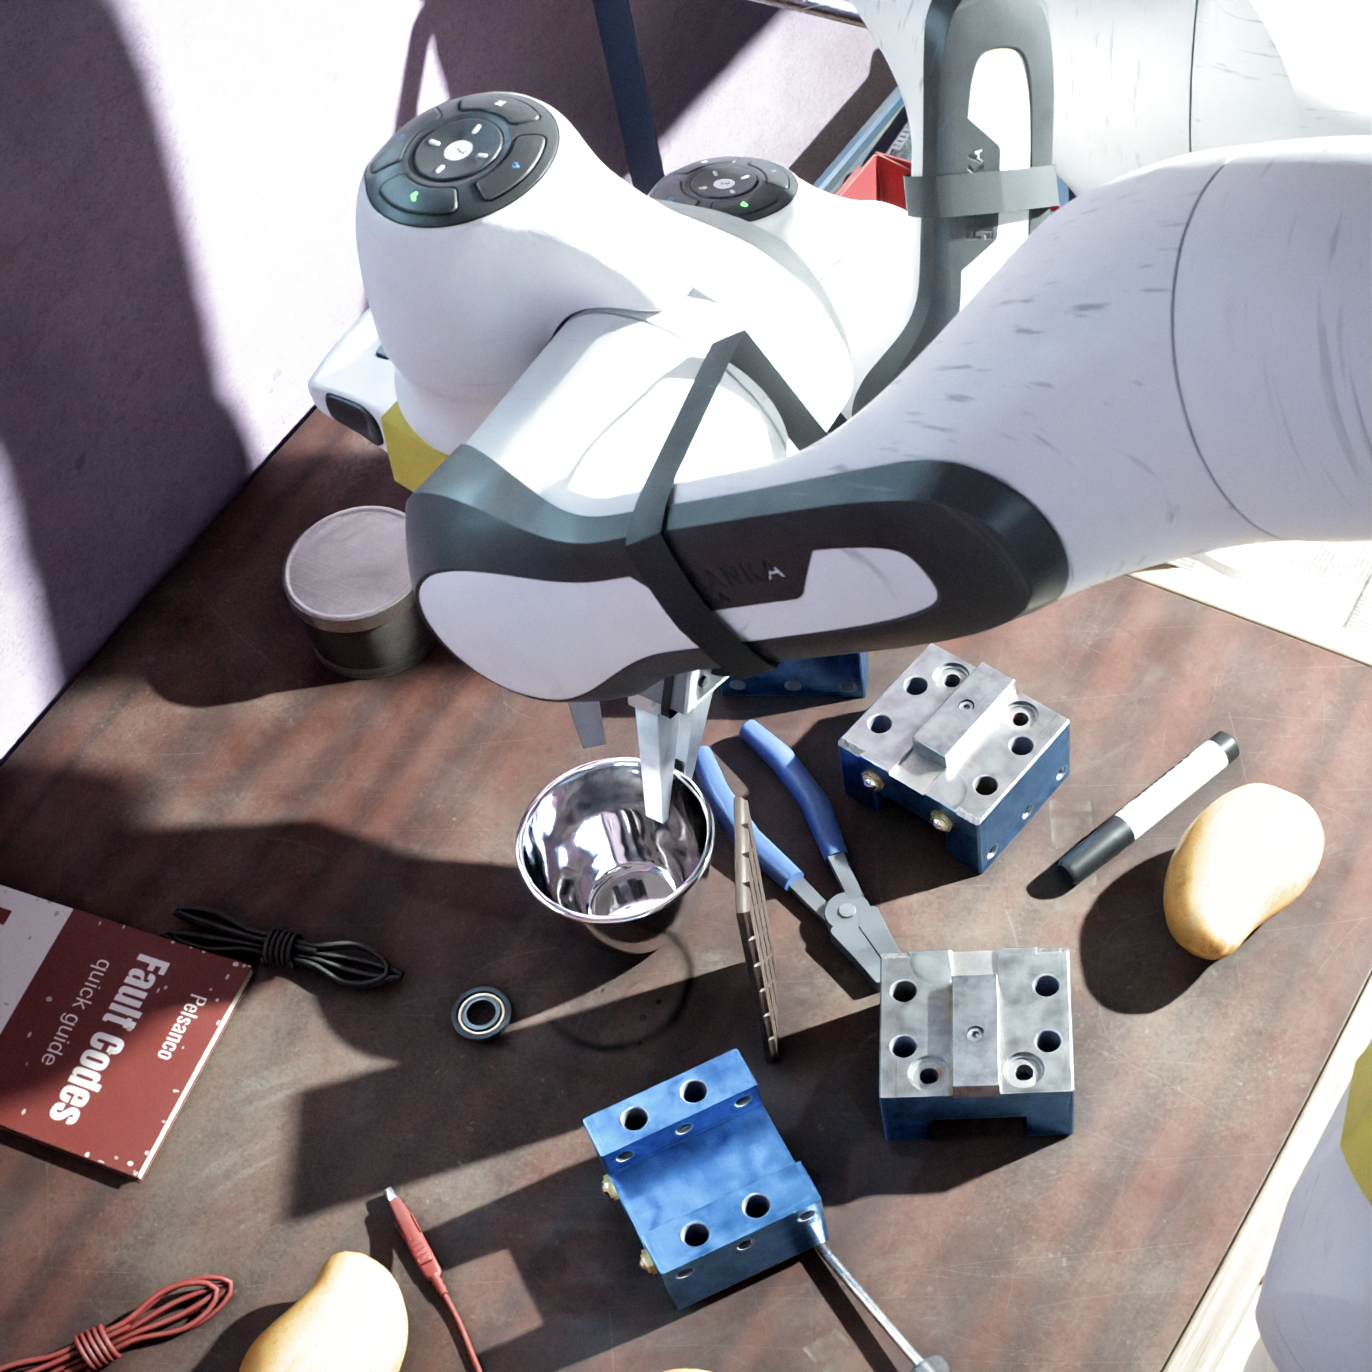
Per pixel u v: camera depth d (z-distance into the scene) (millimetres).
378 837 1373
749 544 650
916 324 1012
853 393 1056
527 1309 1174
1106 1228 1151
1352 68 1105
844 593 645
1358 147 543
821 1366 1130
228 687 1463
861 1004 1254
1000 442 597
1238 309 543
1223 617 1374
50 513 1423
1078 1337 1117
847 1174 1194
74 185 1327
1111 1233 1148
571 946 1306
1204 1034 1208
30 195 1299
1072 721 1346
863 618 653
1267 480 559
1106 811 1304
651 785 1260
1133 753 1325
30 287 1330
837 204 1074
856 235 1080
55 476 1414
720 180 1054
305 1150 1252
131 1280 1217
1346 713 1318
